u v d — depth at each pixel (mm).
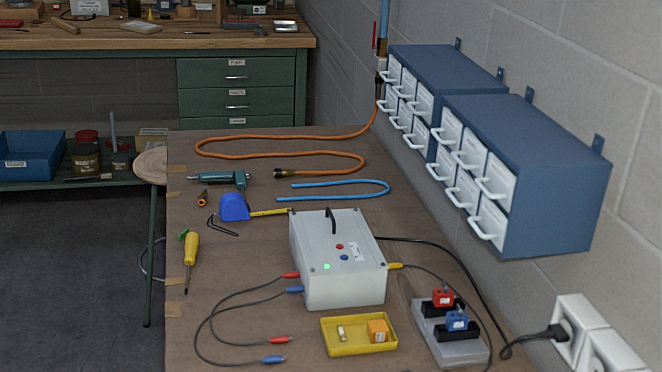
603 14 971
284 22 3117
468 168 1055
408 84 1368
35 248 2935
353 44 2391
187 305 1285
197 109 3023
